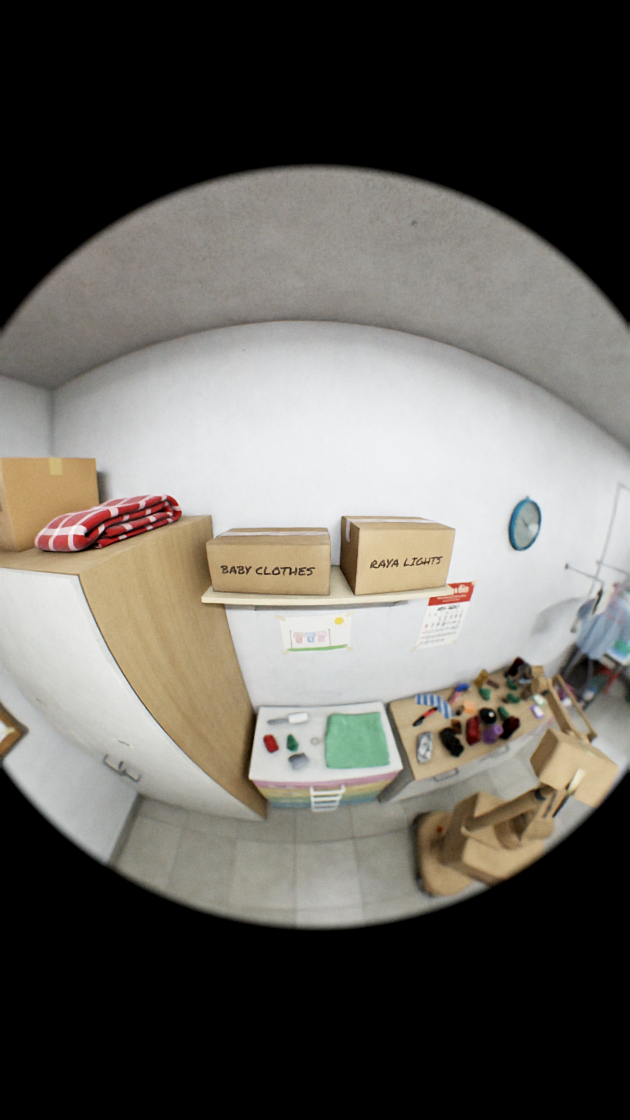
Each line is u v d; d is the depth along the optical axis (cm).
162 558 43.2
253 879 39.3
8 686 28.7
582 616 96.1
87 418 55.4
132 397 56.3
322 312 48.7
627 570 108.1
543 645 115.3
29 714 32.9
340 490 73.3
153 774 43.1
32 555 25.7
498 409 64.3
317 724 93.4
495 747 63.3
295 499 73.5
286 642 90.7
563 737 23.0
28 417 39.3
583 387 42.9
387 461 70.9
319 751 77.6
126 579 30.7
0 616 20.1
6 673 28.2
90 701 27.5
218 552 55.1
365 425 67.0
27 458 26.8
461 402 64.0
